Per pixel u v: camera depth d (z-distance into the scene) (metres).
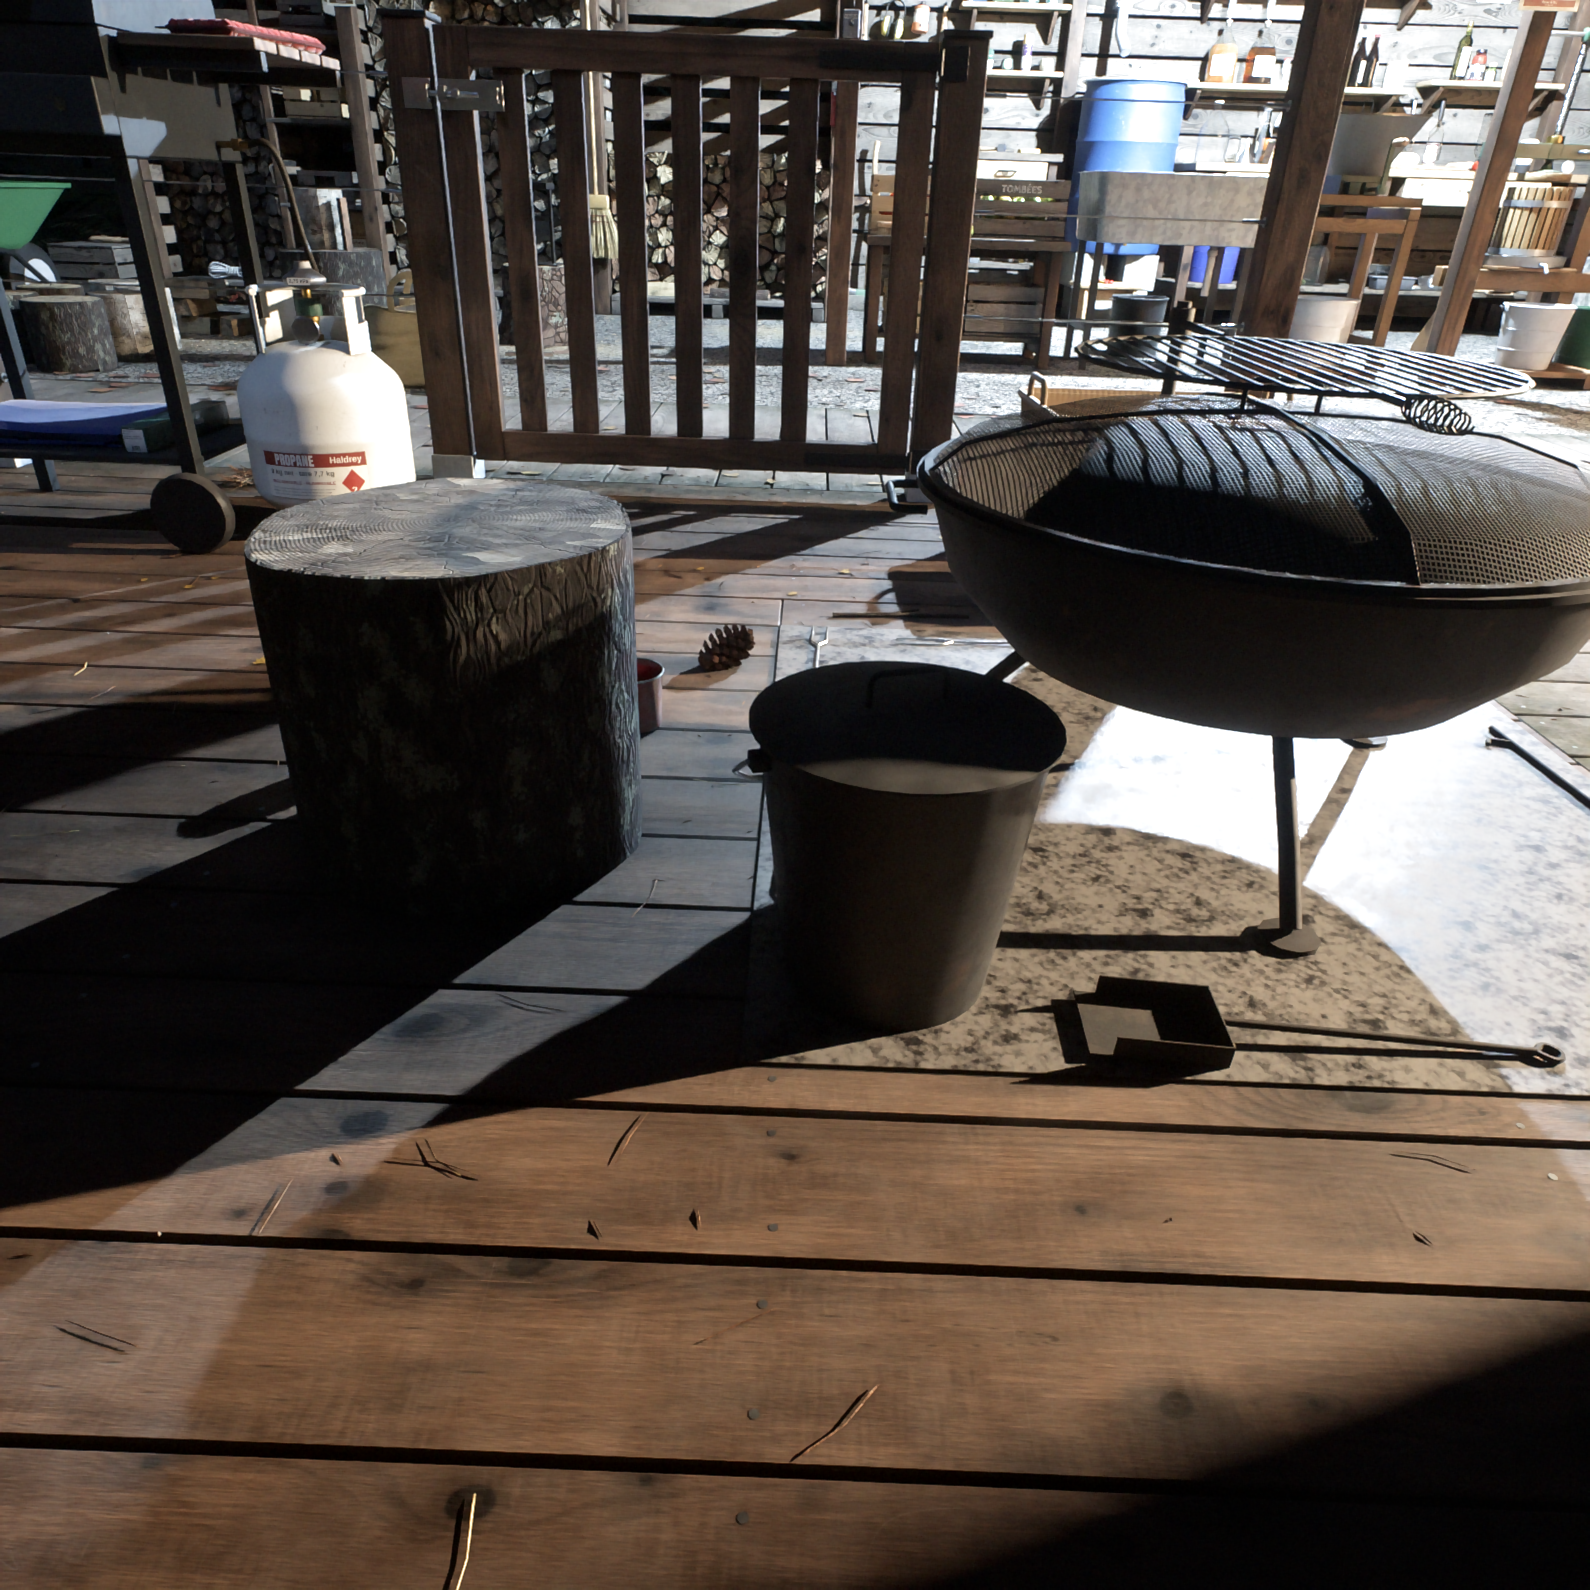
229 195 2.218
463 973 1.035
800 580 2.116
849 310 7.030
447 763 1.029
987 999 1.020
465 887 1.094
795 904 0.952
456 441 2.641
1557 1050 0.976
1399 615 0.923
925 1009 0.966
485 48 2.266
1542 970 1.087
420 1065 0.926
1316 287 6.670
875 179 4.579
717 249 6.398
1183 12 6.455
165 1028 0.957
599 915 1.125
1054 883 1.197
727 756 1.449
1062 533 1.013
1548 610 0.942
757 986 1.026
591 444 2.637
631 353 2.547
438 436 2.636
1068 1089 0.926
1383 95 6.566
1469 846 1.296
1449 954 1.106
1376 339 4.780
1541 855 1.283
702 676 1.684
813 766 0.850
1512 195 4.808
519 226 2.428
